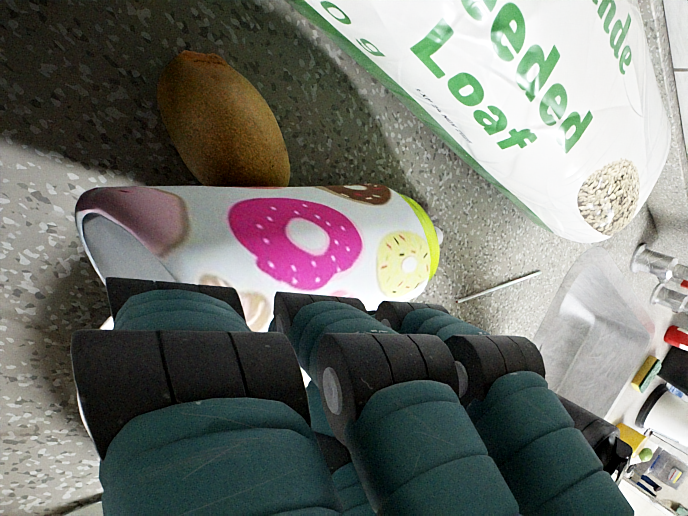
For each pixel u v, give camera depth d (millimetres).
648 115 231
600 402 935
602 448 328
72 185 156
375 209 192
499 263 366
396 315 82
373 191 200
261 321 142
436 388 51
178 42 156
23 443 188
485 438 63
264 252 138
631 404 1058
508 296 403
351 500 104
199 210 125
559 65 168
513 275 391
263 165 168
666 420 1133
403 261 207
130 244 118
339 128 213
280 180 181
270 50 177
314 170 215
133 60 151
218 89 147
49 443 195
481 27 142
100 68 146
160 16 150
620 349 907
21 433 186
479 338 65
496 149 205
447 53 149
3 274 156
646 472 5648
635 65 199
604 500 55
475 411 64
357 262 178
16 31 130
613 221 283
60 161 151
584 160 219
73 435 201
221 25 162
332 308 65
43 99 141
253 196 145
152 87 158
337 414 51
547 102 179
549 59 163
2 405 176
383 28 141
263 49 175
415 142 247
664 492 5935
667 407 1132
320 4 142
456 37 143
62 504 214
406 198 223
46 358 178
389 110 226
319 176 218
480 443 50
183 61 143
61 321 175
